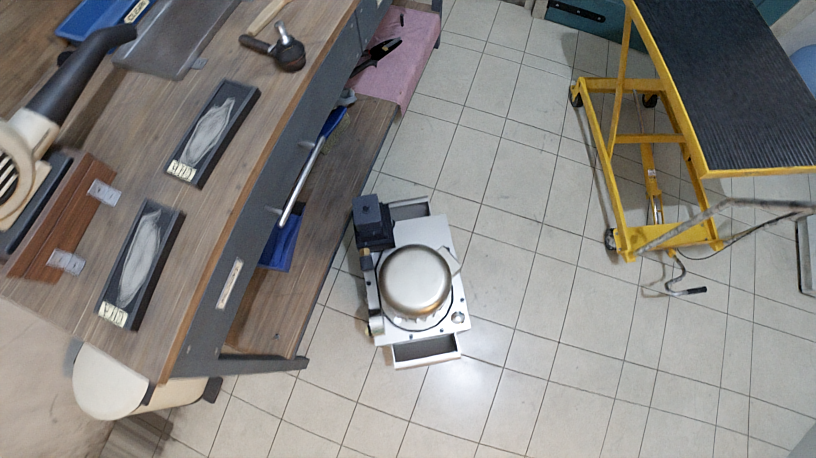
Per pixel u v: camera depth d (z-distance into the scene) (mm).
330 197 1214
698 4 984
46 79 659
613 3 1534
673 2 984
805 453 1058
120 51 649
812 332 1226
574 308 1297
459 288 1056
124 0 732
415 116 1579
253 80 628
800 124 826
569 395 1192
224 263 564
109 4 722
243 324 1077
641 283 1319
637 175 1475
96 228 537
